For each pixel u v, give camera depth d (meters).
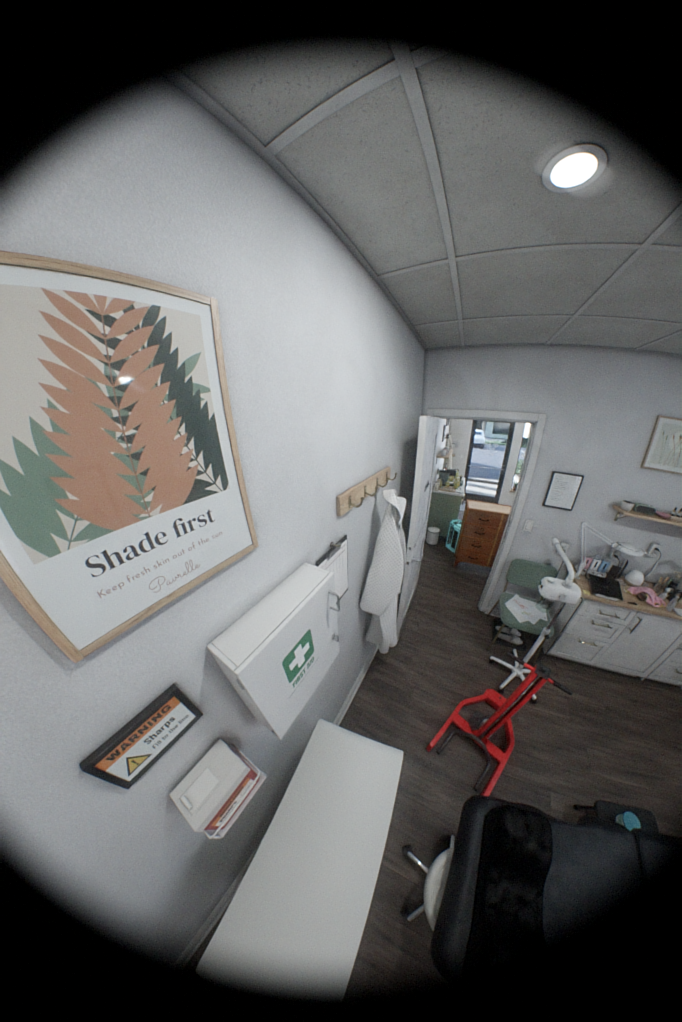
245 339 0.369
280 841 0.442
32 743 0.159
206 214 0.231
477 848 0.461
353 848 0.429
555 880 0.311
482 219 0.390
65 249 0.128
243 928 0.245
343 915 0.285
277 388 0.467
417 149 0.238
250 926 0.251
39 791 0.151
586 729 1.070
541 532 1.683
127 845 0.244
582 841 0.379
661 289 0.400
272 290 0.384
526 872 0.330
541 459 1.498
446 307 0.923
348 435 0.792
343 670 1.279
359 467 0.925
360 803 0.539
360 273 0.638
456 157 0.242
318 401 0.604
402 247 0.542
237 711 0.525
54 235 0.114
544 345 1.200
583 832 0.402
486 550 2.707
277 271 0.378
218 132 0.177
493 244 0.473
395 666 1.793
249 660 0.395
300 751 0.953
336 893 0.331
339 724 1.390
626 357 0.951
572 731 1.090
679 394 0.835
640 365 0.919
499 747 1.130
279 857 0.404
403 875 0.640
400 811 0.907
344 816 0.507
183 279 0.248
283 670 0.500
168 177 0.168
